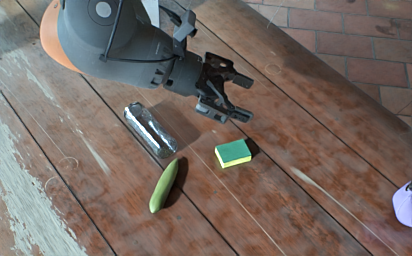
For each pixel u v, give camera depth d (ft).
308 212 3.318
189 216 3.254
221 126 3.785
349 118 3.911
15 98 3.871
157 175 3.457
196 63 2.272
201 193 3.374
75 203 3.273
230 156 3.500
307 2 9.437
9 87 3.946
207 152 3.611
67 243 3.081
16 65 4.118
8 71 4.066
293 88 4.104
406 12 9.384
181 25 2.071
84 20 1.888
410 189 2.937
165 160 3.544
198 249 3.101
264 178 3.484
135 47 2.097
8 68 4.089
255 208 3.317
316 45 8.611
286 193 3.410
